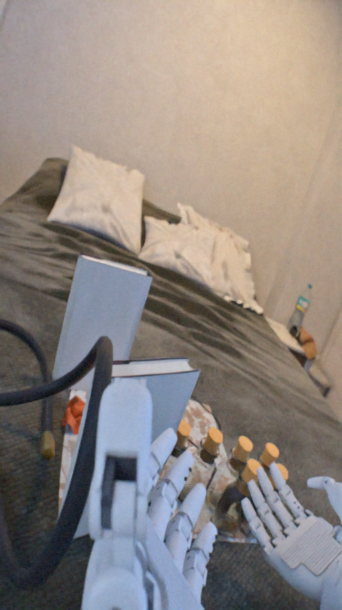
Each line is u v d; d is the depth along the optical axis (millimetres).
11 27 1566
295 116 2050
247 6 1769
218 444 513
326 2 1820
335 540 328
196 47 1809
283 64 1924
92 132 1863
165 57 1799
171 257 1574
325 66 1967
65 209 1433
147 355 893
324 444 937
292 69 1943
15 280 863
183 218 1792
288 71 1944
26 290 855
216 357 1090
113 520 86
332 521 656
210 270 1597
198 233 1679
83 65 1727
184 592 117
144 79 1820
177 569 127
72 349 604
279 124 2050
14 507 389
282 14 1814
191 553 194
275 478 435
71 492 246
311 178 2207
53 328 778
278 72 1936
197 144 2003
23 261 976
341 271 2318
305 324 2400
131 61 1773
